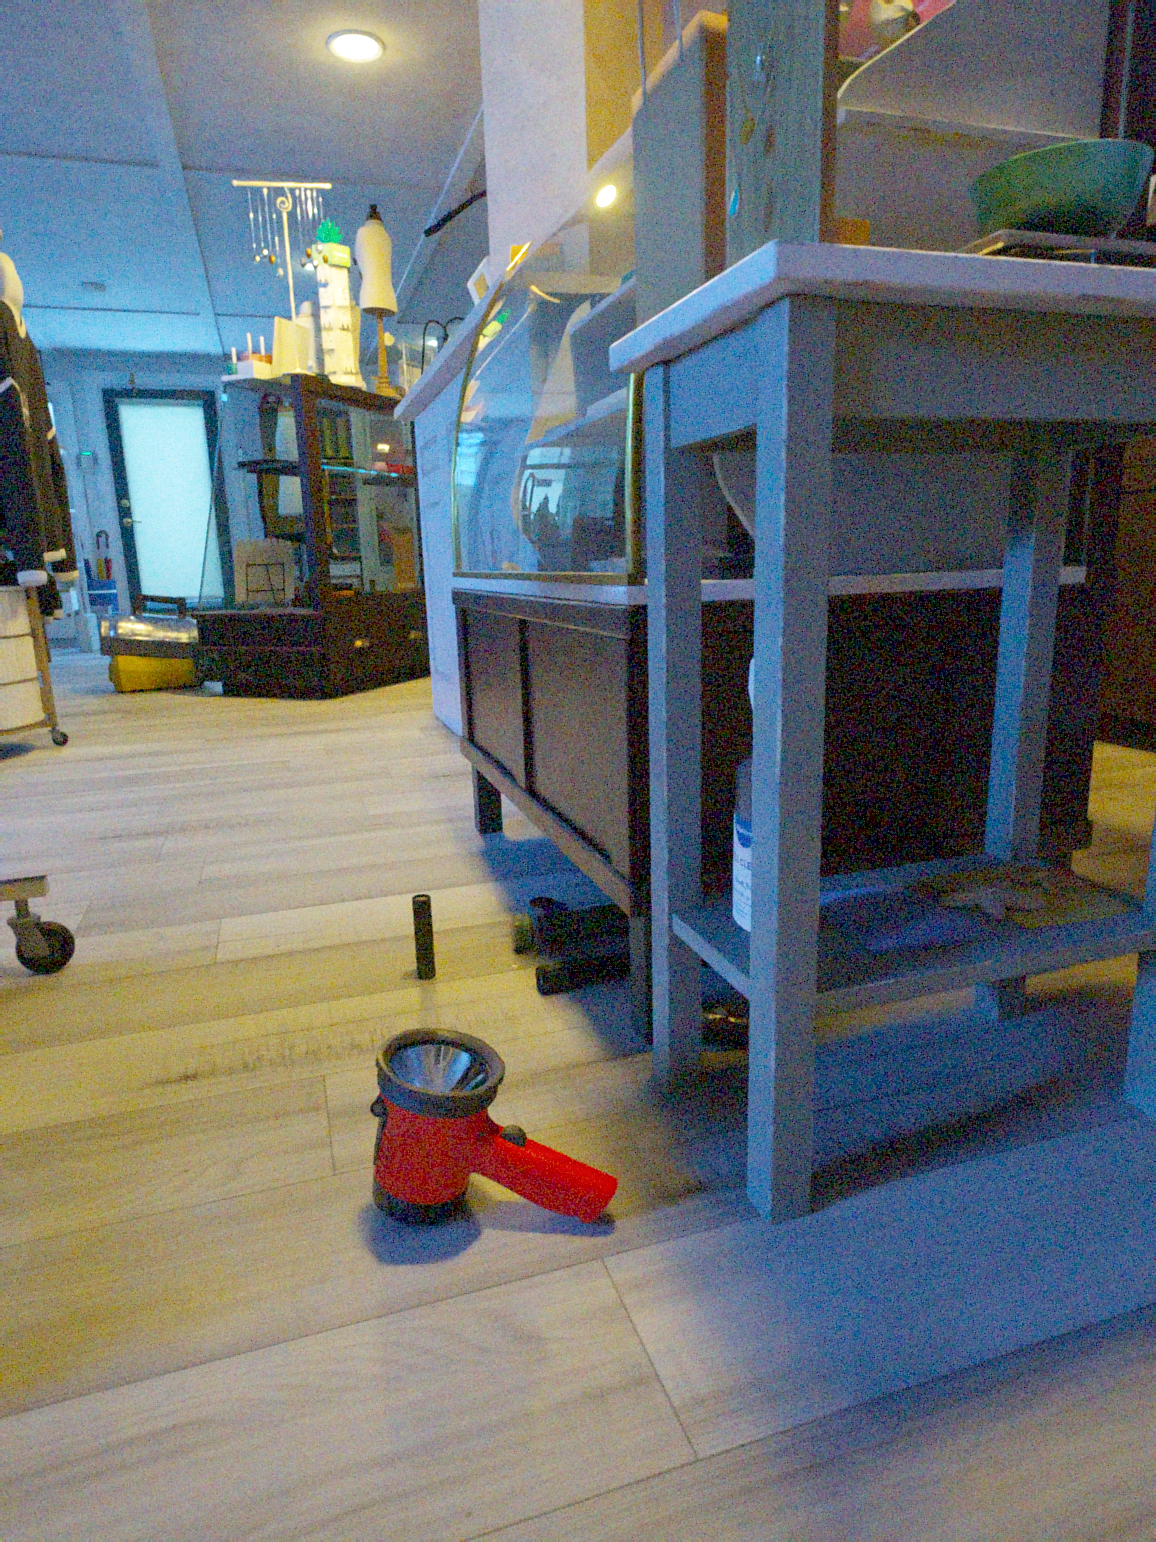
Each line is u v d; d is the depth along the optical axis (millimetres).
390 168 4026
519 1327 674
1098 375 706
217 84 3283
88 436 7406
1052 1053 1013
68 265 5151
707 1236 757
